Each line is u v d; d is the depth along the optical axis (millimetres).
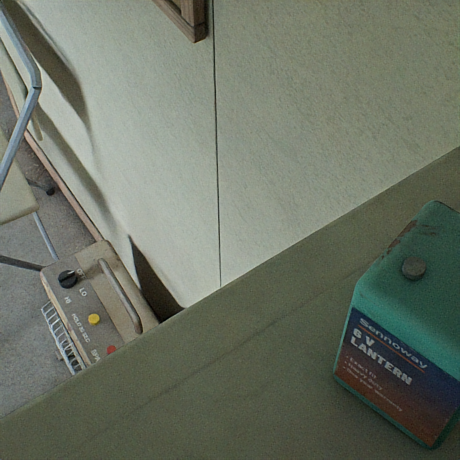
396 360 334
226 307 426
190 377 403
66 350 1976
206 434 384
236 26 791
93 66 1343
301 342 413
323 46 666
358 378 373
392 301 313
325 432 384
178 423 388
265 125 847
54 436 384
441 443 370
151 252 1667
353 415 389
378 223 459
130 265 1956
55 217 2246
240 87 855
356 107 667
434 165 485
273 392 397
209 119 984
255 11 741
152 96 1140
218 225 1168
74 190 2141
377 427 386
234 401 394
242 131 910
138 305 1647
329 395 396
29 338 2017
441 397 328
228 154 986
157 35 1000
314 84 711
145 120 1230
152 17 984
